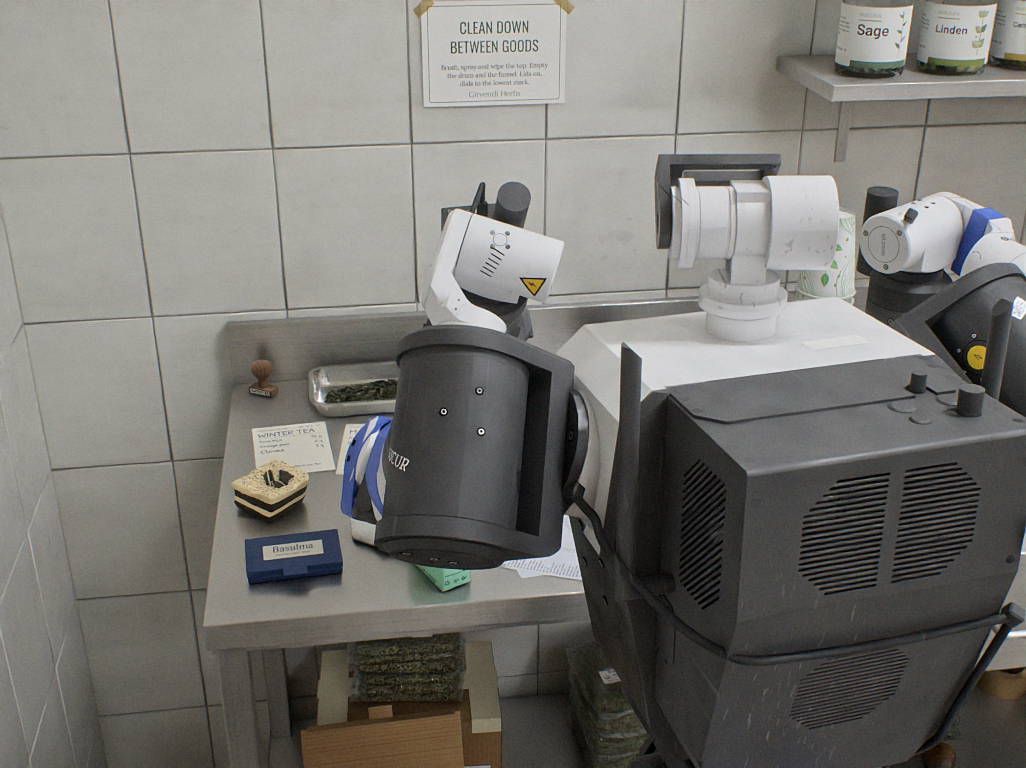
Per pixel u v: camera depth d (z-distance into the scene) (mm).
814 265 842
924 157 1926
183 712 2178
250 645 1355
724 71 1815
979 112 1907
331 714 1957
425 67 1742
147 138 1729
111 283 1814
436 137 1792
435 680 1960
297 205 1805
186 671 2141
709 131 1853
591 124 1819
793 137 1878
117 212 1769
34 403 1855
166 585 2057
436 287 1163
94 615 2061
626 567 777
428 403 789
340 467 1653
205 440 1950
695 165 849
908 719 842
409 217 1839
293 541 1454
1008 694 2248
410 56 1735
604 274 1930
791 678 769
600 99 1805
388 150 1790
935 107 1892
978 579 760
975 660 819
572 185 1857
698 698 790
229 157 1759
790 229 821
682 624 748
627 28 1765
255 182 1780
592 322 1941
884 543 726
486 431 784
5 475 1673
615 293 1948
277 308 1871
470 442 778
